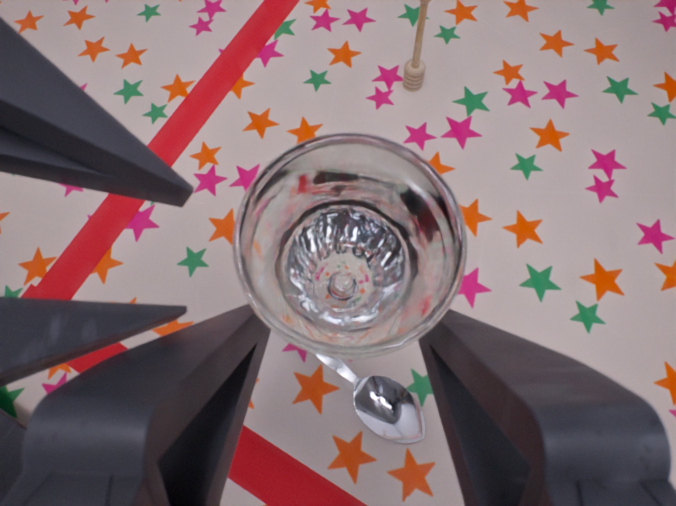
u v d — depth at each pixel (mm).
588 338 358
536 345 97
